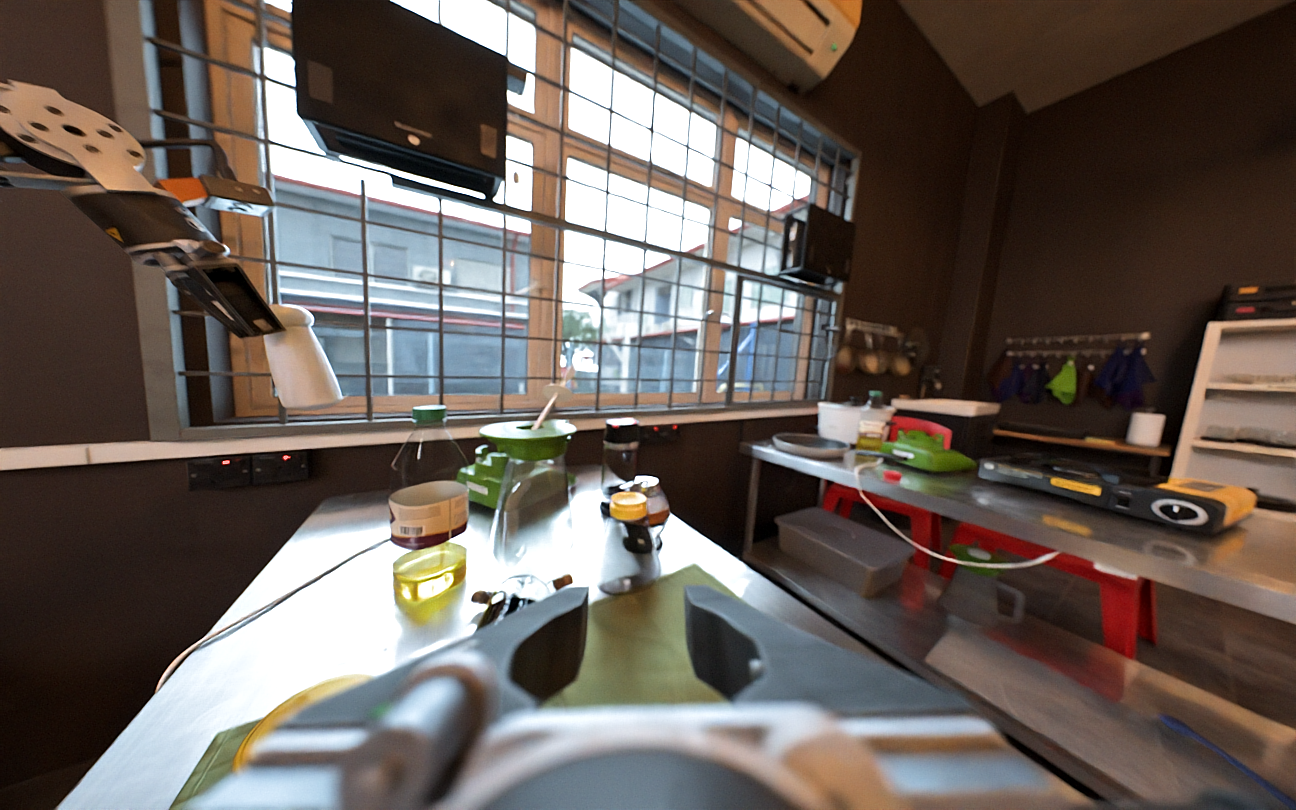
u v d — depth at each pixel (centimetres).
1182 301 190.0
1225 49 179.3
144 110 57.1
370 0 60.4
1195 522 63.4
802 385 185.0
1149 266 198.9
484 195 83.7
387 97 63.2
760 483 163.4
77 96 56.3
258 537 74.4
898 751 5.2
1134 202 203.1
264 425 70.1
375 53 61.6
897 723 5.6
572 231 97.7
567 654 10.1
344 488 81.1
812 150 148.1
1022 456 98.6
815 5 115.1
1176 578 54.2
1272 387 154.0
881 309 202.2
